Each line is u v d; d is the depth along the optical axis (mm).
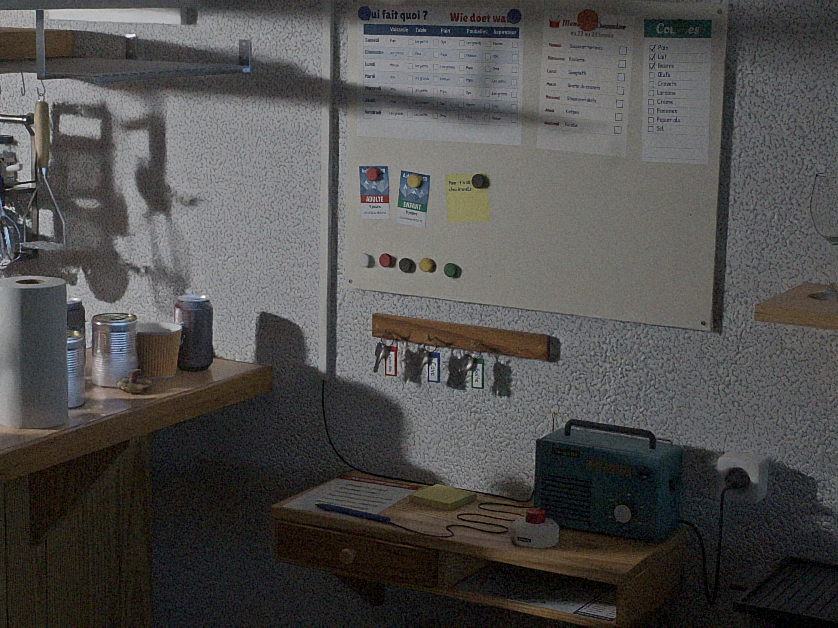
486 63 2820
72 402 2783
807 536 2692
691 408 2751
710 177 2671
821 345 2637
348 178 2975
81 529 3121
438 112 2875
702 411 2743
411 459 3010
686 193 2693
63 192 3285
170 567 3298
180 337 3040
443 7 2842
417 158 2906
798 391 2665
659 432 2783
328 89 2966
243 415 3165
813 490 2677
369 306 3004
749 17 2614
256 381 3075
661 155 2702
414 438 3001
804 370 2655
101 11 3156
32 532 2998
